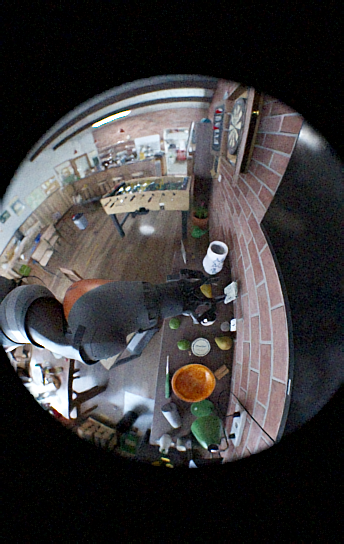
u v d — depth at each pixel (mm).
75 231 2537
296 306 175
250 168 459
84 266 1913
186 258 910
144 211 1619
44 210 2243
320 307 114
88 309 141
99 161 3447
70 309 134
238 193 688
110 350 139
